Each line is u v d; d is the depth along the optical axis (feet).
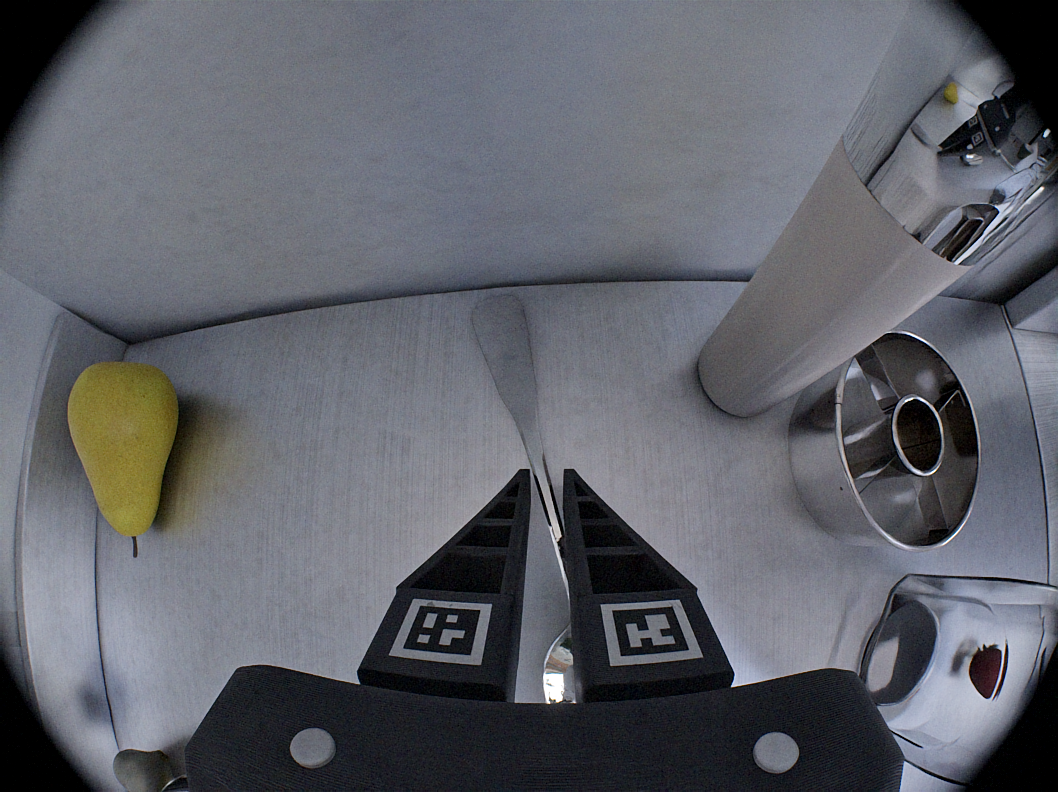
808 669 0.397
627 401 0.534
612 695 0.167
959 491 0.350
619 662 0.177
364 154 0.378
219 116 0.283
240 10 0.185
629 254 0.575
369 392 0.571
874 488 0.458
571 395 0.543
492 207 0.479
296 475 0.544
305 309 0.691
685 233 0.521
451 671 0.174
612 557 0.284
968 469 0.347
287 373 0.596
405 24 0.240
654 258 0.582
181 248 0.466
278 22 0.209
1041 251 0.350
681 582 0.239
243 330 0.634
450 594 0.236
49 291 0.456
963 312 0.518
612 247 0.560
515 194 0.458
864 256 0.199
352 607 0.482
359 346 0.596
